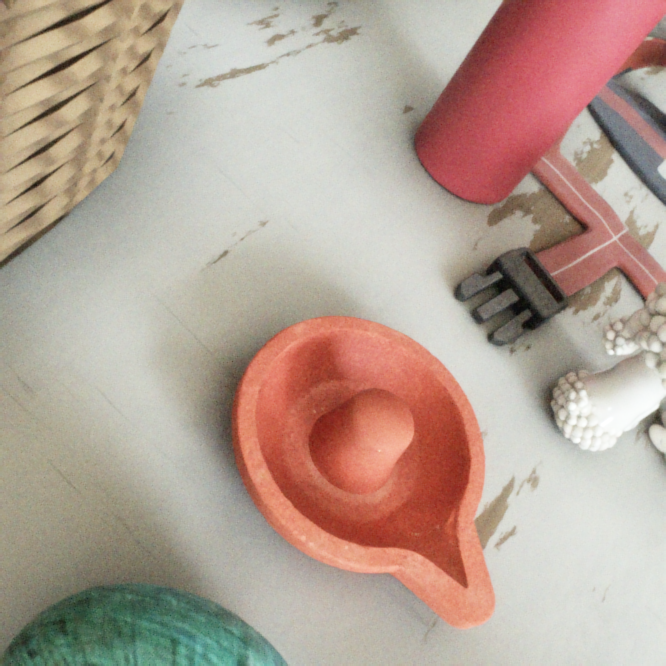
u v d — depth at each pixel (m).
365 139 0.302
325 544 0.179
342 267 0.258
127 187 0.239
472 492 0.205
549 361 0.276
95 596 0.138
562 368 0.276
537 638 0.210
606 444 0.250
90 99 0.173
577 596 0.224
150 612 0.134
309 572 0.194
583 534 0.238
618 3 0.219
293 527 0.178
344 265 0.259
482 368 0.259
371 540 0.193
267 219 0.256
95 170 0.217
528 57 0.247
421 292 0.267
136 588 0.141
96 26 0.146
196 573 0.182
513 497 0.235
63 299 0.208
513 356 0.269
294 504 0.191
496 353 0.266
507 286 0.278
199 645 0.132
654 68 0.485
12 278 0.204
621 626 0.224
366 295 0.255
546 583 0.222
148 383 0.205
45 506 0.175
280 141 0.280
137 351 0.209
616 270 0.326
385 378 0.227
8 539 0.167
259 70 0.299
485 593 0.189
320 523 0.191
